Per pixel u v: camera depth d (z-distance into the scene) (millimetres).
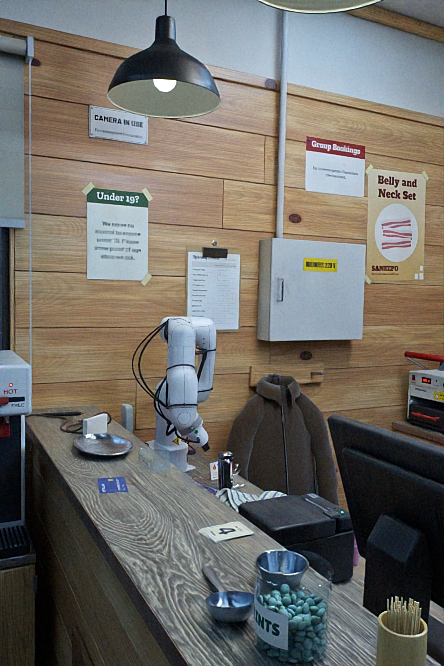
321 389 2311
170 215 1961
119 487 1088
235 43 2029
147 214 1921
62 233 1800
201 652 594
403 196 2435
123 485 1100
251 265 2121
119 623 931
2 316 1756
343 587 1062
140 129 1887
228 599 681
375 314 2413
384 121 2361
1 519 1465
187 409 1551
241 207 2084
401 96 2396
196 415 1624
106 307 1881
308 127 2192
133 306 1923
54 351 1814
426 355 2293
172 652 613
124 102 1561
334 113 2243
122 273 1896
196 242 2012
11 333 1750
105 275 1870
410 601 579
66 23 1763
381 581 801
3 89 1677
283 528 1005
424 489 758
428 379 2345
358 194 2324
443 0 2200
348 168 2291
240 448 1998
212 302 2050
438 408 2381
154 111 1621
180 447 1727
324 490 2149
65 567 1331
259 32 2070
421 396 2381
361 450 892
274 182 2141
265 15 2076
